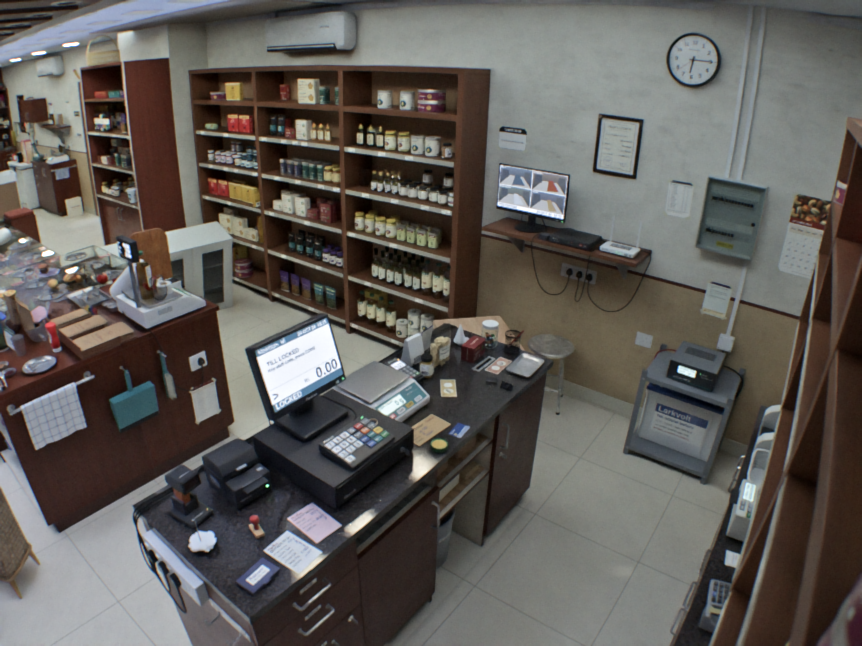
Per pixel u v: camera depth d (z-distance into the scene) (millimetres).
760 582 657
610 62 3101
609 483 3216
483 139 3740
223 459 1787
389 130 4252
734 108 2775
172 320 3004
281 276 5353
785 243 2848
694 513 2970
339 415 2052
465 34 3596
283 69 4271
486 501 2646
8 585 2297
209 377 3276
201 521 1699
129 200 5455
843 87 2387
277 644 1569
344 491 1789
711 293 3211
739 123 2788
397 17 3860
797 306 2913
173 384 2989
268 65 4834
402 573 2108
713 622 1351
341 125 4108
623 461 3397
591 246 3307
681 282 3307
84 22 3845
